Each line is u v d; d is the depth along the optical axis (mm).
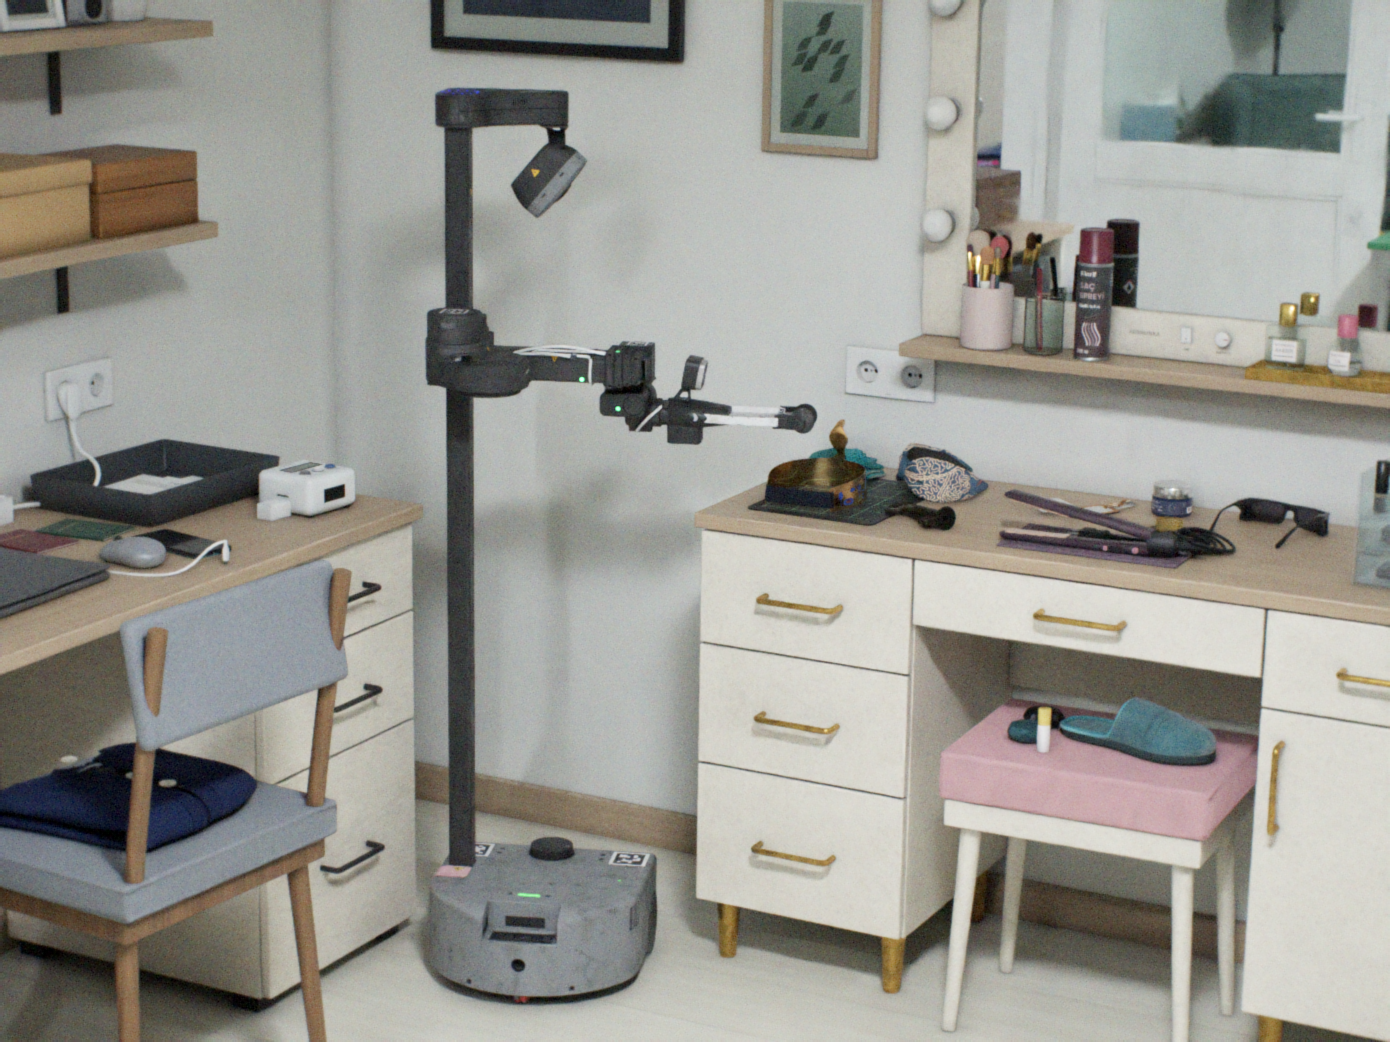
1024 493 4260
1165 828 4113
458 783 4548
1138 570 4125
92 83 4554
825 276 4754
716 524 4421
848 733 4393
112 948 4499
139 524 4375
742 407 4440
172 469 4741
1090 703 4688
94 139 4576
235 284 4961
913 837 4424
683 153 4832
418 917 4792
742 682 4464
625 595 5073
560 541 5114
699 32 4770
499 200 5025
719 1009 4437
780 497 4462
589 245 4957
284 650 3762
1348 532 4368
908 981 4555
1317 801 4053
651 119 4847
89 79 4546
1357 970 4078
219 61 4841
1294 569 4143
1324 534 4332
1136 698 4259
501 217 5030
